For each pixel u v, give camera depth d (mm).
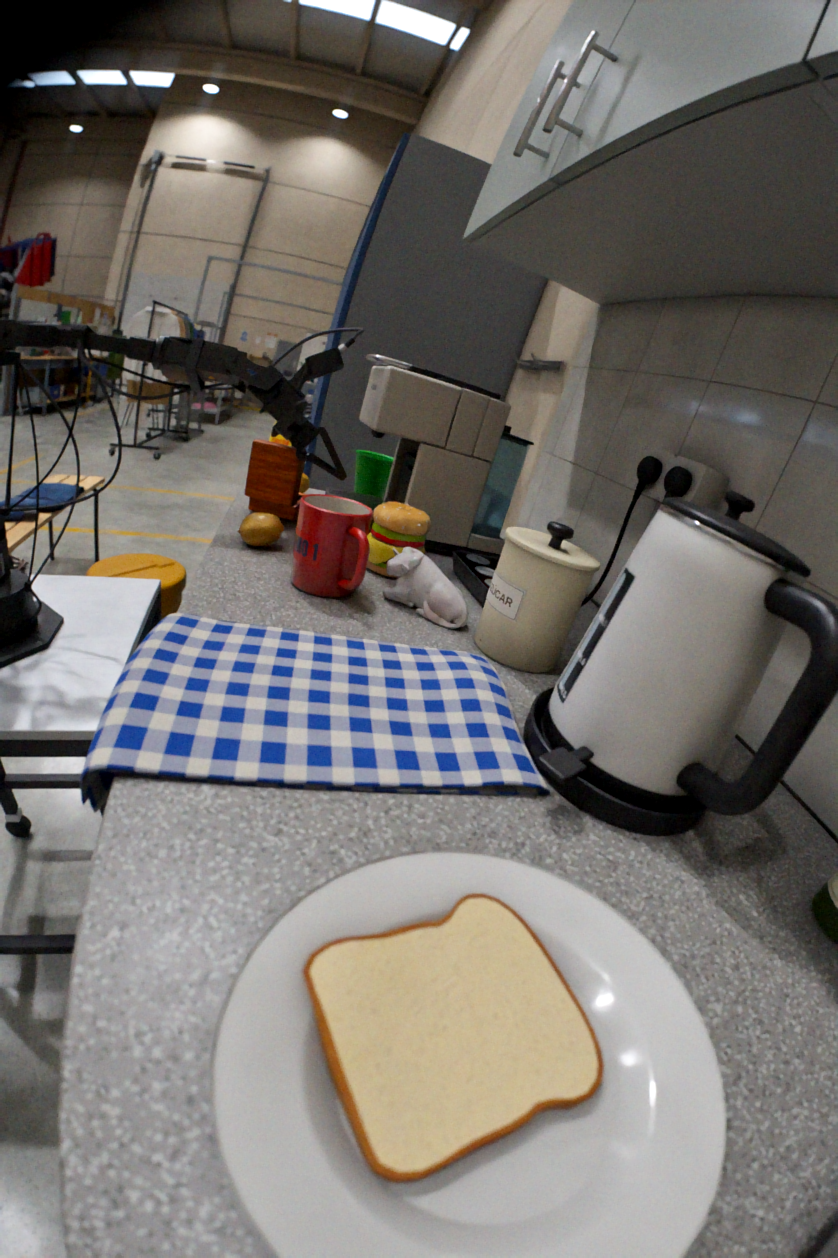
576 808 360
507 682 484
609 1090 190
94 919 166
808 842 434
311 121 6925
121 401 6867
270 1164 115
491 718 392
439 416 627
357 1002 172
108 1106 114
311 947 188
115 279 7647
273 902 215
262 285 9648
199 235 7973
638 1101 183
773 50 132
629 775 348
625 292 717
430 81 6163
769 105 174
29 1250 297
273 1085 138
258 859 231
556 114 313
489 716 393
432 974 197
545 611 479
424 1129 145
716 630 298
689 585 295
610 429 811
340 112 6575
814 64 119
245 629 386
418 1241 113
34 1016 618
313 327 10992
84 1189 87
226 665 333
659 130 254
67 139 5474
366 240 845
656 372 703
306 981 171
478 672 437
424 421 623
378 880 227
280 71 5166
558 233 551
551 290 1036
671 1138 166
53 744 445
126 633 623
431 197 819
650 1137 167
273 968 173
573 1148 164
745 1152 180
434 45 4919
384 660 417
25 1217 337
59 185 6555
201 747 267
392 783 308
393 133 7923
